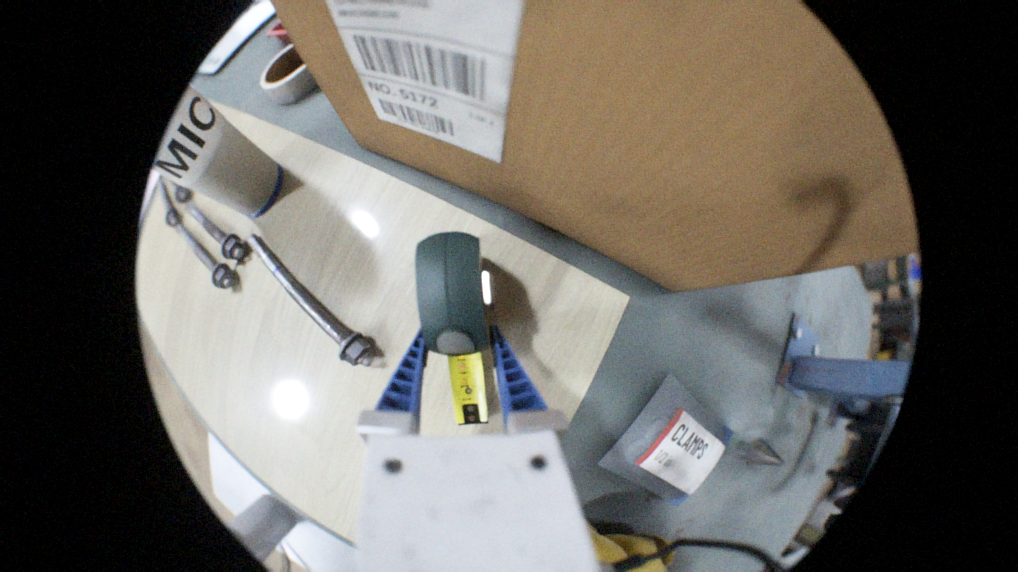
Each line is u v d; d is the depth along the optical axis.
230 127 0.111
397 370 0.133
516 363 0.156
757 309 0.254
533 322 0.217
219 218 0.180
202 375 0.156
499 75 0.088
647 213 0.142
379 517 0.057
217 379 0.161
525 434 0.098
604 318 0.225
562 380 0.215
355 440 0.184
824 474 0.263
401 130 0.157
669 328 0.234
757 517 0.229
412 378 0.137
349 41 0.081
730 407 0.236
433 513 0.064
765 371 0.249
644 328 0.231
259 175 0.161
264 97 0.201
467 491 0.073
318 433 0.179
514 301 0.217
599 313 0.225
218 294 0.173
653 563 0.148
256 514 0.202
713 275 0.167
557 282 0.223
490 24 0.065
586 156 0.119
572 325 0.221
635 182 0.122
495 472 0.082
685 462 0.186
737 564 0.215
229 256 0.163
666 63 0.057
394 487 0.068
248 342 0.176
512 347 0.212
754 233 0.106
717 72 0.051
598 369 0.221
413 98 0.119
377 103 0.131
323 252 0.198
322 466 0.174
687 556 0.209
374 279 0.203
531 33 0.065
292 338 0.186
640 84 0.069
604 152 0.111
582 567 0.052
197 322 0.162
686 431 0.190
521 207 0.210
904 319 1.222
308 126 0.208
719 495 0.224
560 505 0.072
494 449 0.090
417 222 0.213
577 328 0.221
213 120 0.088
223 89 0.188
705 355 0.237
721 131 0.070
